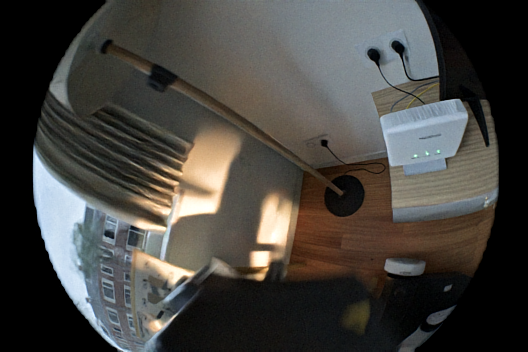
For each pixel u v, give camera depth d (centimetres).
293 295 5.1
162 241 53.9
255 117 69.8
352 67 34.7
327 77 41.3
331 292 5.0
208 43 35.4
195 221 58.0
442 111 11.2
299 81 45.9
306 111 59.1
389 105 33.9
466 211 18.3
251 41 34.4
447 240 28.8
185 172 58.3
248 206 78.1
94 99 20.8
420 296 21.3
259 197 84.0
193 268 52.7
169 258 46.9
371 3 13.8
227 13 25.6
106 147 30.4
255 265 74.9
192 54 39.4
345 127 61.6
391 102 33.5
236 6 23.5
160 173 45.8
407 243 46.2
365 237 64.6
